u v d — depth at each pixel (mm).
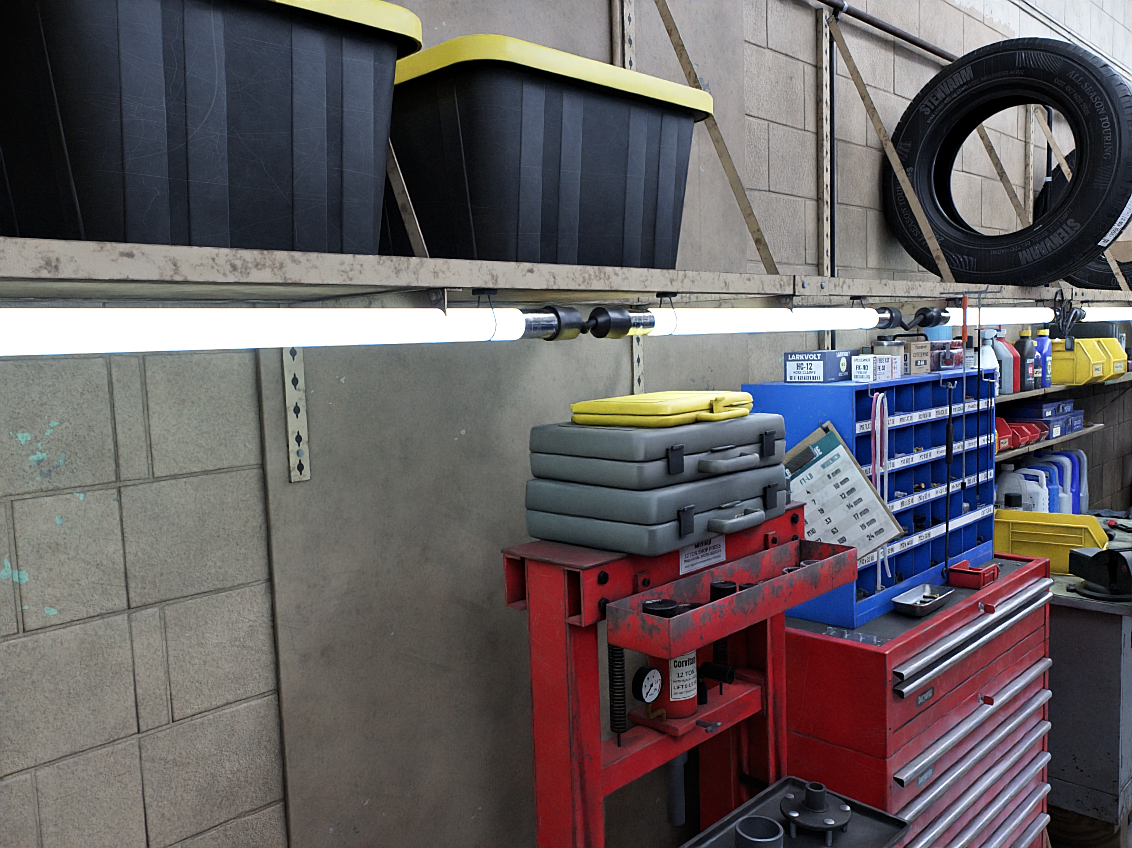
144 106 1030
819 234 2936
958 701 2276
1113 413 5419
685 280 1713
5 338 931
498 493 2002
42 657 1387
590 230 1566
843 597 2175
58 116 1019
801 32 2819
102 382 1430
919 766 2075
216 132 1091
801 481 2207
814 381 2254
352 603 1751
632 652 2350
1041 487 3917
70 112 1006
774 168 2747
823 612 2216
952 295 2579
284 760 1671
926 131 3090
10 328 933
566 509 1606
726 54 2524
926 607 2217
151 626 1500
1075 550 3085
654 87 1589
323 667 1712
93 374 1420
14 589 1359
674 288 1691
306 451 1660
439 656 1906
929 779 2170
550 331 1478
